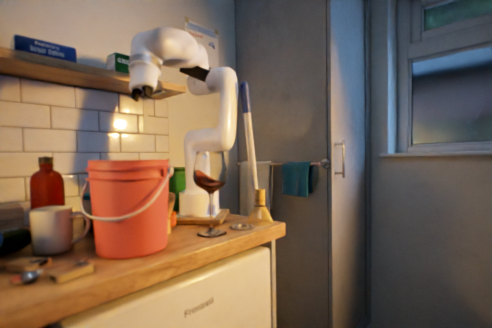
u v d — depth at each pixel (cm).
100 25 105.8
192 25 136.4
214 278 68.5
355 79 144.5
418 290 147.9
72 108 98.8
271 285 89.6
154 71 70.2
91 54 103.6
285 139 139.0
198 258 62.3
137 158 116.5
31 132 90.2
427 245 144.3
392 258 155.7
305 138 131.6
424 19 158.7
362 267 155.1
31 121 90.2
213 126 147.6
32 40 78.8
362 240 154.6
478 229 130.6
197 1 138.9
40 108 91.9
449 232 138.0
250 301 78.5
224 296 71.1
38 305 40.8
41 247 59.6
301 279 136.3
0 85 84.5
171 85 107.6
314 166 129.1
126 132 113.1
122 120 111.7
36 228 59.4
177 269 58.3
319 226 128.8
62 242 61.5
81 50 101.1
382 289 159.8
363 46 152.2
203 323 66.2
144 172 57.6
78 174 100.5
